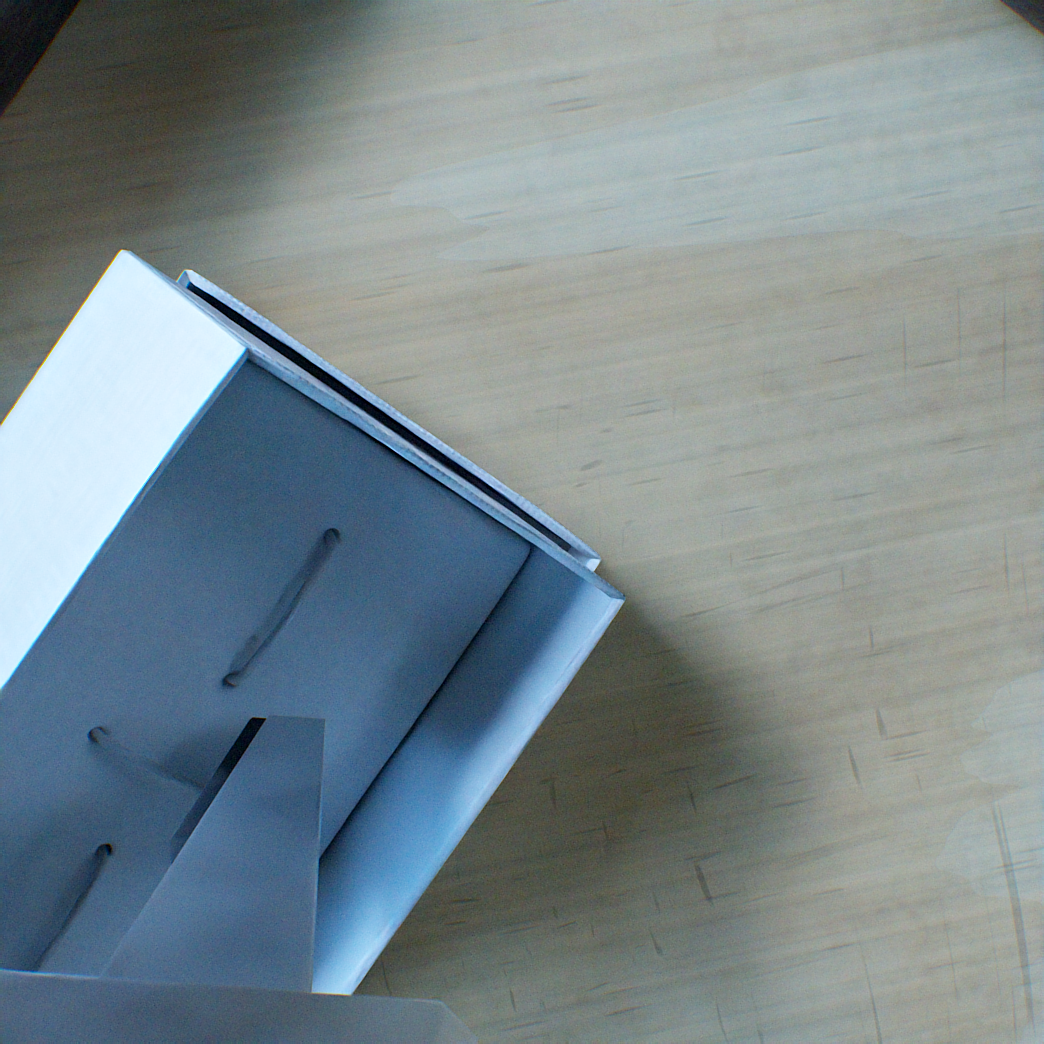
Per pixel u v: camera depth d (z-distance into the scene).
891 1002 0.197
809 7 0.182
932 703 0.193
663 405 0.186
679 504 0.187
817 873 0.194
